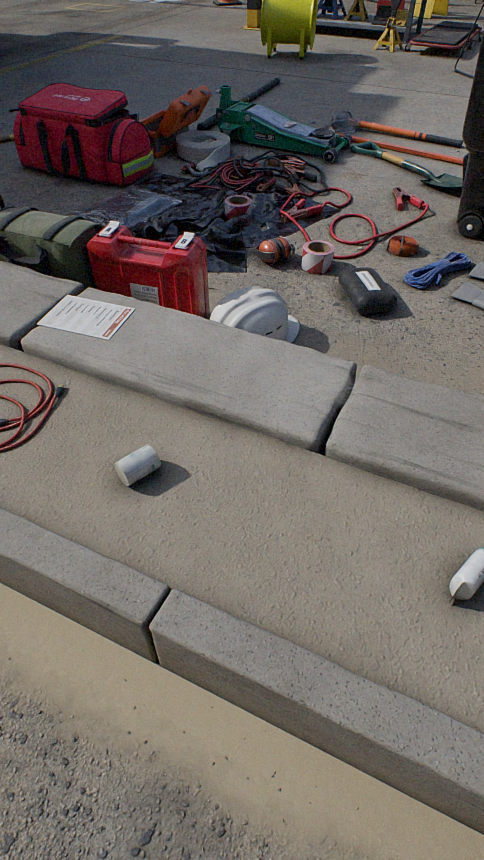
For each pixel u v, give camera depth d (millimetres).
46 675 923
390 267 1917
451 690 777
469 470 1020
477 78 1639
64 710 885
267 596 880
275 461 1081
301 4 3961
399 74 3882
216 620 826
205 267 1548
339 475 1056
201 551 936
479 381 1477
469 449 1058
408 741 711
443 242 2053
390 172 2553
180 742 852
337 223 2165
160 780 816
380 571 910
